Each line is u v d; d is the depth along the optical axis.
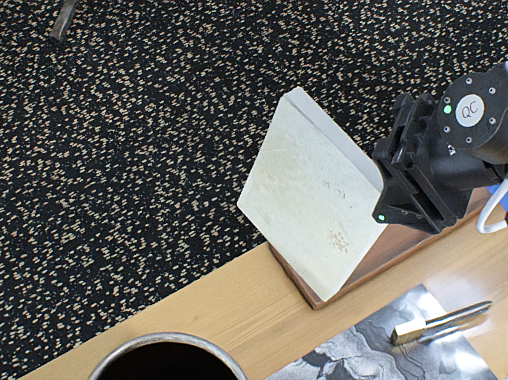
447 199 0.749
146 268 2.105
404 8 2.549
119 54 2.448
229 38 2.481
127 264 2.110
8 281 2.082
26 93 2.376
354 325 1.169
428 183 0.734
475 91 0.639
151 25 2.505
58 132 2.309
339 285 0.967
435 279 1.207
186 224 2.169
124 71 2.417
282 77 2.409
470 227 1.250
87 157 2.269
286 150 0.904
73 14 2.498
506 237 1.241
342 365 1.140
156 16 2.523
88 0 2.556
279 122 0.885
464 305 1.186
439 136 0.736
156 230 2.159
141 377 1.034
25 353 1.987
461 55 2.459
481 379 1.129
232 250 2.133
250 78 2.406
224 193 2.216
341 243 0.913
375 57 2.450
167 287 2.080
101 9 2.537
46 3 2.551
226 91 2.383
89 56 2.444
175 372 1.046
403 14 2.536
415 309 1.181
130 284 2.083
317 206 0.912
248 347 1.154
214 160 2.267
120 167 2.254
